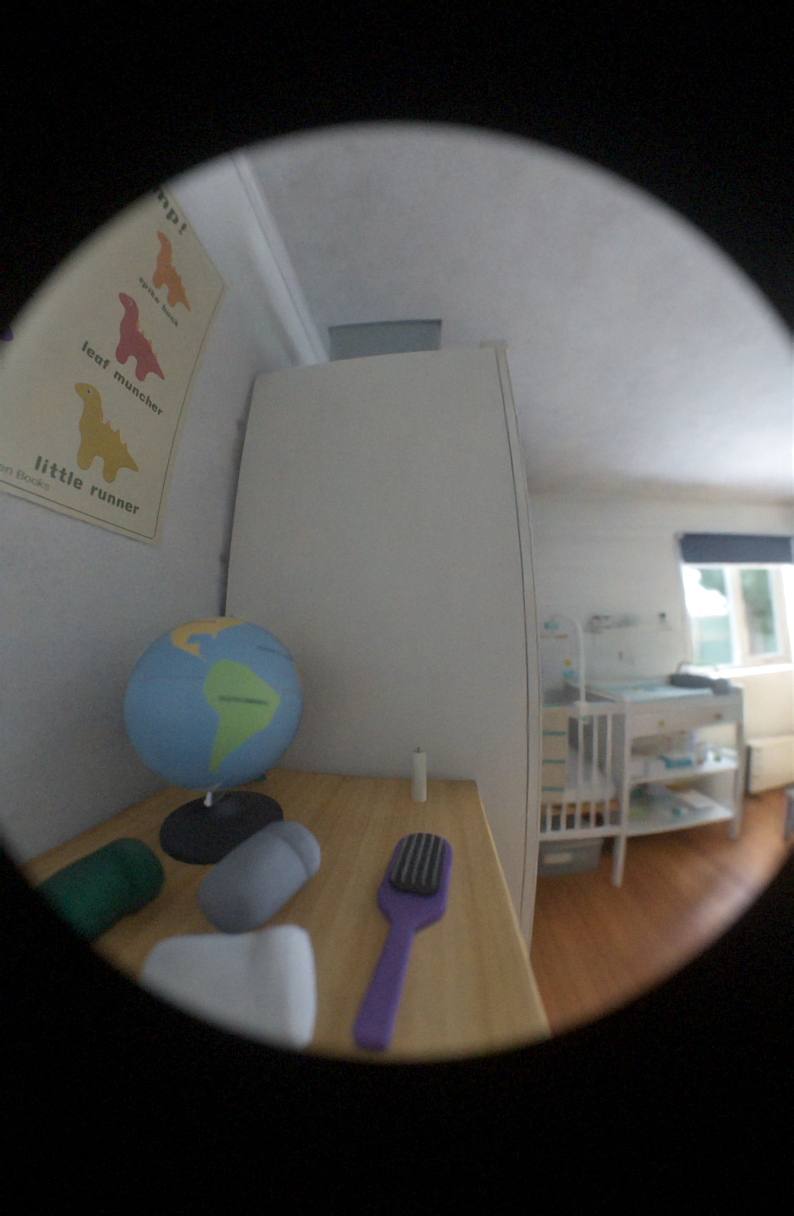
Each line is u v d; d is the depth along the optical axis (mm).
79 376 255
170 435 406
